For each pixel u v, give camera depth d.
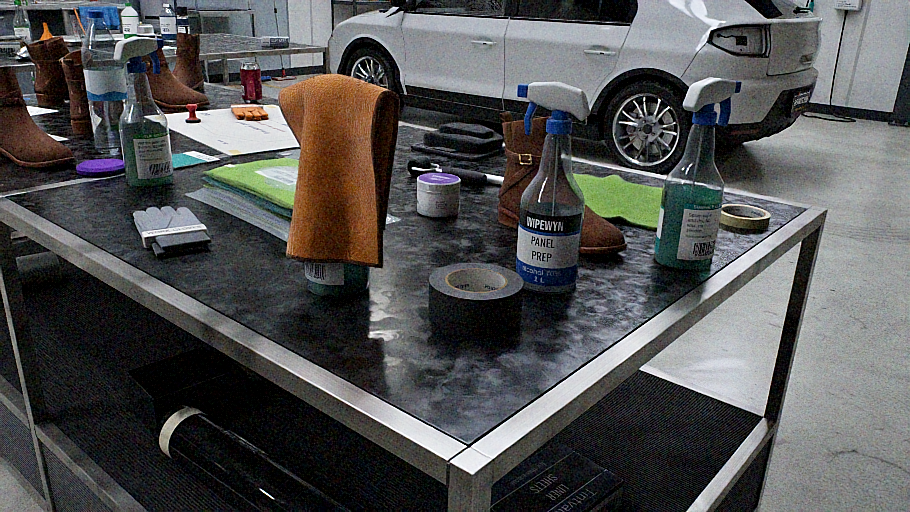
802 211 1.446
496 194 1.491
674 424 1.608
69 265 2.352
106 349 1.843
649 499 1.372
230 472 1.279
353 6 9.130
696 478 1.435
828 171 5.269
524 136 1.221
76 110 1.882
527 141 1.220
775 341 2.701
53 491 1.588
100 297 2.130
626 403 1.683
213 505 1.319
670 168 4.786
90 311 2.044
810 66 5.095
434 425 0.715
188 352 1.646
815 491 1.900
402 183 1.547
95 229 1.216
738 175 5.071
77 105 1.881
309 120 0.924
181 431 1.376
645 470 1.453
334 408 0.765
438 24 5.740
